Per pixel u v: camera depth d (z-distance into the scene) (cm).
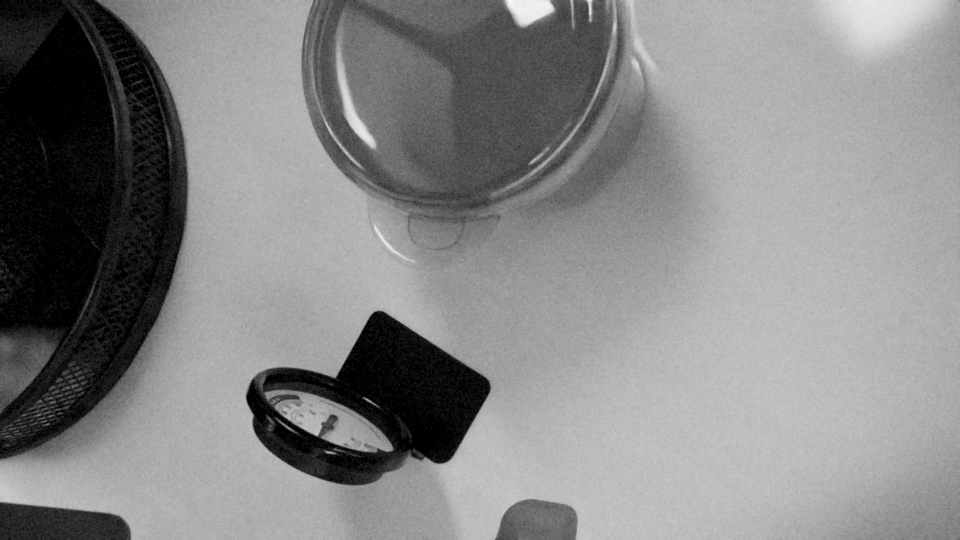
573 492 42.0
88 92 51.9
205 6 51.5
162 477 48.8
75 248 48.0
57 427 50.1
